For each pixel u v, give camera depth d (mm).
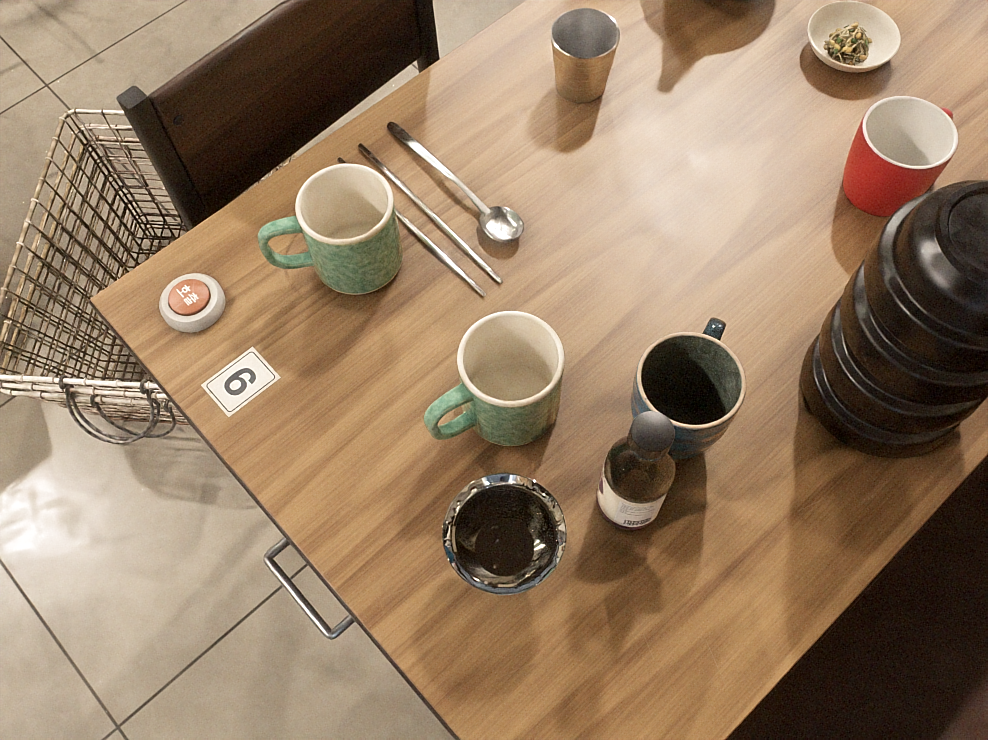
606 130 1016
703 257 942
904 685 1015
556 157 1001
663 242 951
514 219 960
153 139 900
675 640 777
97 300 932
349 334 910
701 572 802
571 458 850
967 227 656
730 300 920
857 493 830
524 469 846
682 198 975
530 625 784
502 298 925
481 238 957
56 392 1501
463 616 789
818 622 781
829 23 1064
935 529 1090
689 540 814
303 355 901
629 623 784
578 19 1002
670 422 685
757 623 782
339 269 883
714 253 944
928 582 1063
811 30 1048
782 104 1028
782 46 1066
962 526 1092
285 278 940
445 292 929
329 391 884
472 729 749
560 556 744
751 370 886
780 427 860
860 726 997
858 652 1031
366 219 955
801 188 978
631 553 810
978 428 856
